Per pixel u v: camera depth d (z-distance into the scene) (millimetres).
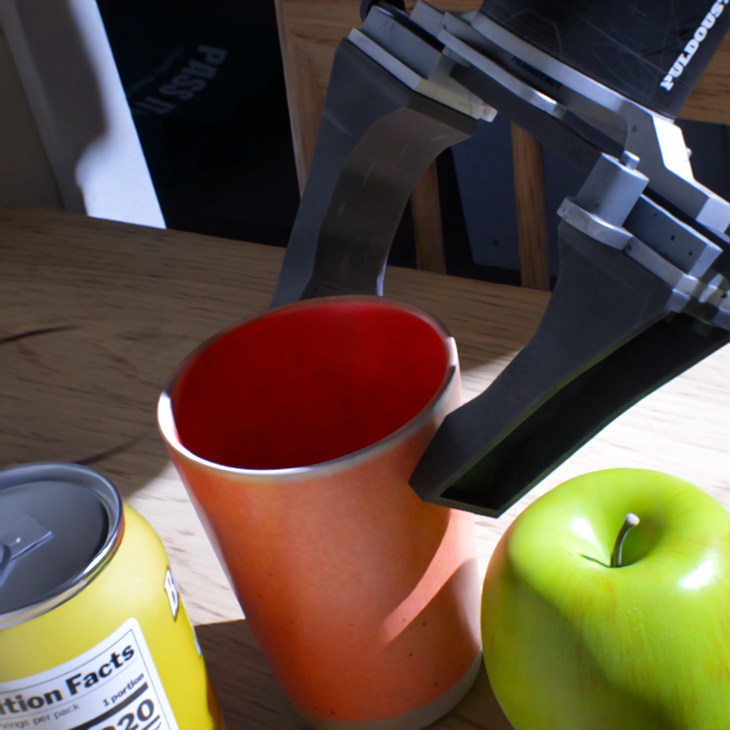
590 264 369
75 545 368
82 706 360
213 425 447
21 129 834
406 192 466
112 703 364
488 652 412
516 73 397
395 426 463
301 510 394
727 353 571
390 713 444
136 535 374
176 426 425
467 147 2006
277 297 460
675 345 375
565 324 371
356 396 462
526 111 411
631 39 378
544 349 374
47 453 604
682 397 555
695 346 370
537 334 377
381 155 454
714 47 394
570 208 361
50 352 665
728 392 553
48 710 357
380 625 422
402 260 2157
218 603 514
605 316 362
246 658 491
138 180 892
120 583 363
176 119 2491
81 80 844
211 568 530
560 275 376
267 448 463
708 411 546
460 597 436
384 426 464
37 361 661
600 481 421
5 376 656
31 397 639
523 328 610
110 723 366
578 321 368
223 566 431
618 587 387
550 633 390
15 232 763
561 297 374
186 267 702
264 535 402
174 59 2721
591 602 386
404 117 442
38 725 359
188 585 525
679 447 533
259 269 688
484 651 417
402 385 453
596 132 1884
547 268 750
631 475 421
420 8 454
